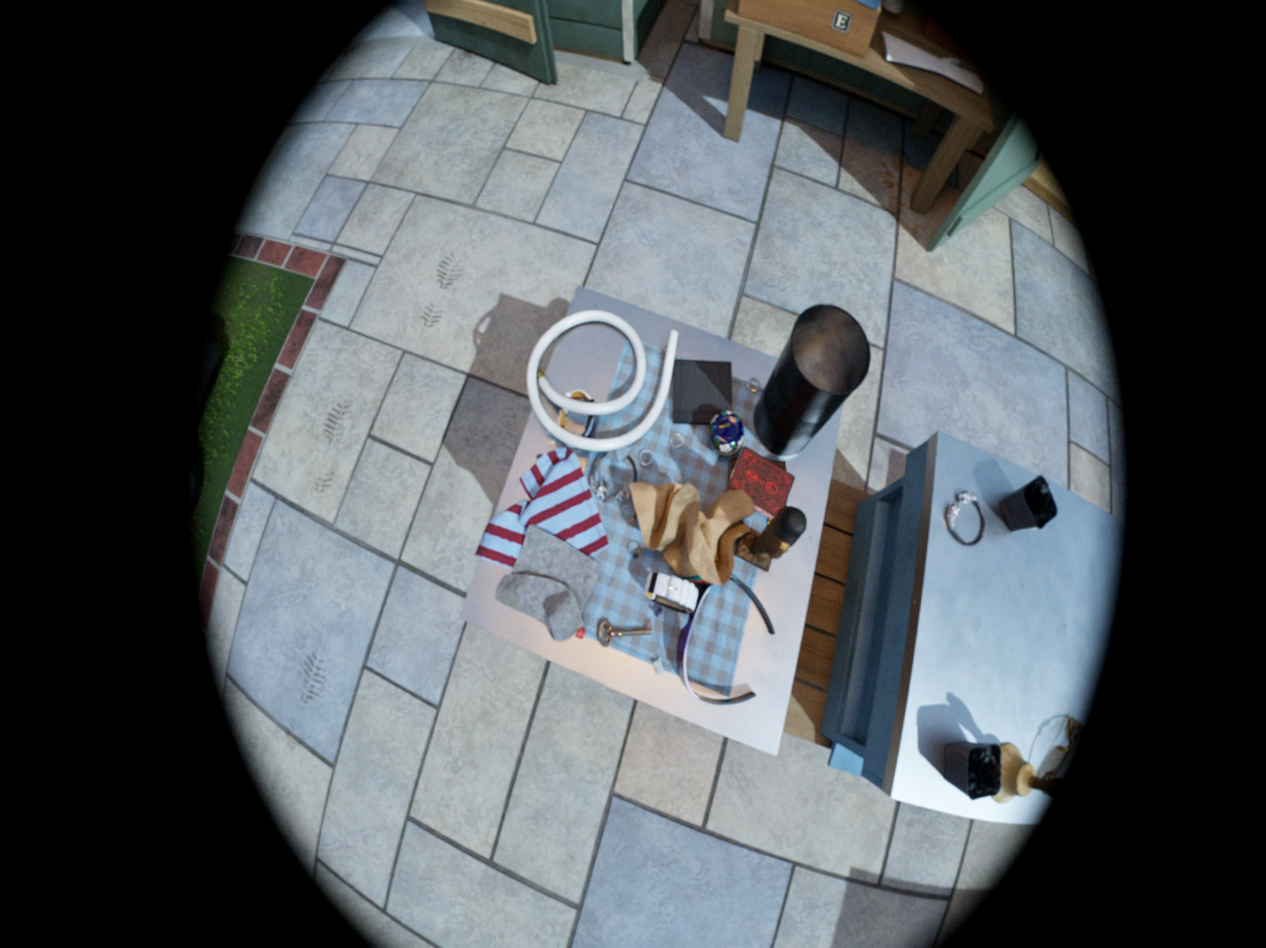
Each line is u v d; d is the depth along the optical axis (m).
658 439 0.671
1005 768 0.548
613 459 0.656
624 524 0.640
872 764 0.640
